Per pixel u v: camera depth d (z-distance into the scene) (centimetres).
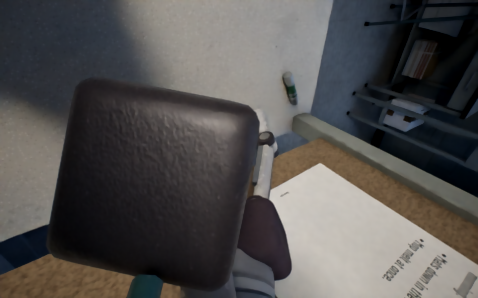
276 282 17.2
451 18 132.8
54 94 19.2
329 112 201.2
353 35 169.3
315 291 16.7
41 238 71.8
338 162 29.4
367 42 182.9
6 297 16.5
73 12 17.5
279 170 28.1
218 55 25.7
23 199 21.8
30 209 22.5
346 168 28.4
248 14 25.3
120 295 16.6
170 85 24.3
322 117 198.9
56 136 20.8
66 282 17.4
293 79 32.2
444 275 17.6
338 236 20.4
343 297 16.4
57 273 17.9
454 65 199.2
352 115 214.3
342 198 24.2
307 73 35.1
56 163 21.8
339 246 19.6
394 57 217.6
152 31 21.0
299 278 17.4
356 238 20.3
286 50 30.7
